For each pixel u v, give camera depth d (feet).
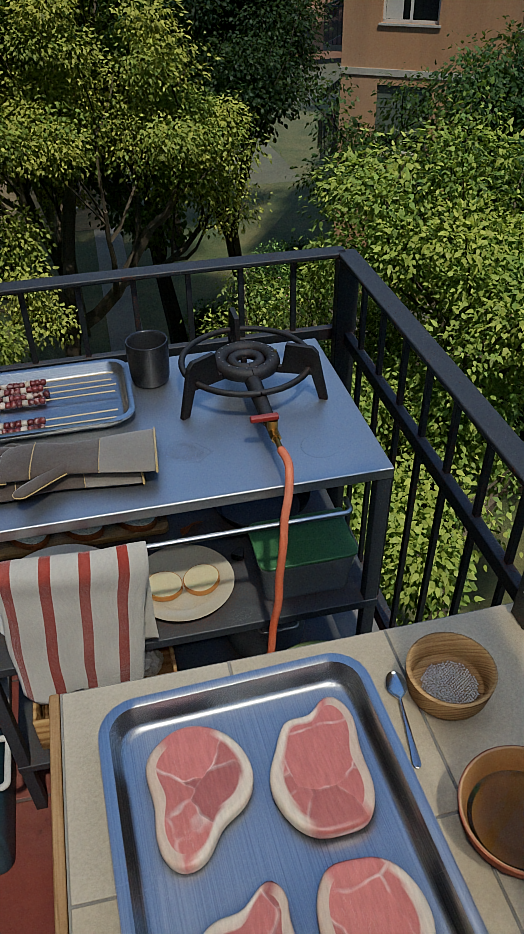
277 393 4.520
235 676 2.479
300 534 4.552
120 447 3.905
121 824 2.087
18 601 3.634
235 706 2.486
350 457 4.008
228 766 2.254
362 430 4.205
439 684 2.518
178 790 2.190
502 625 2.757
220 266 4.931
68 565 3.600
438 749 2.365
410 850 2.101
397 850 2.102
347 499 3.960
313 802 2.157
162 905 1.990
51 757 2.349
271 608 4.531
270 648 4.268
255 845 2.120
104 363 4.690
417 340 4.091
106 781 2.185
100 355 5.209
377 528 4.201
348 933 1.873
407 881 1.976
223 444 4.114
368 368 5.032
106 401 4.460
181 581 4.634
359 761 2.261
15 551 4.868
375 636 2.726
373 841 2.124
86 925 1.954
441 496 4.226
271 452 4.051
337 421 4.278
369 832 2.145
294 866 2.071
